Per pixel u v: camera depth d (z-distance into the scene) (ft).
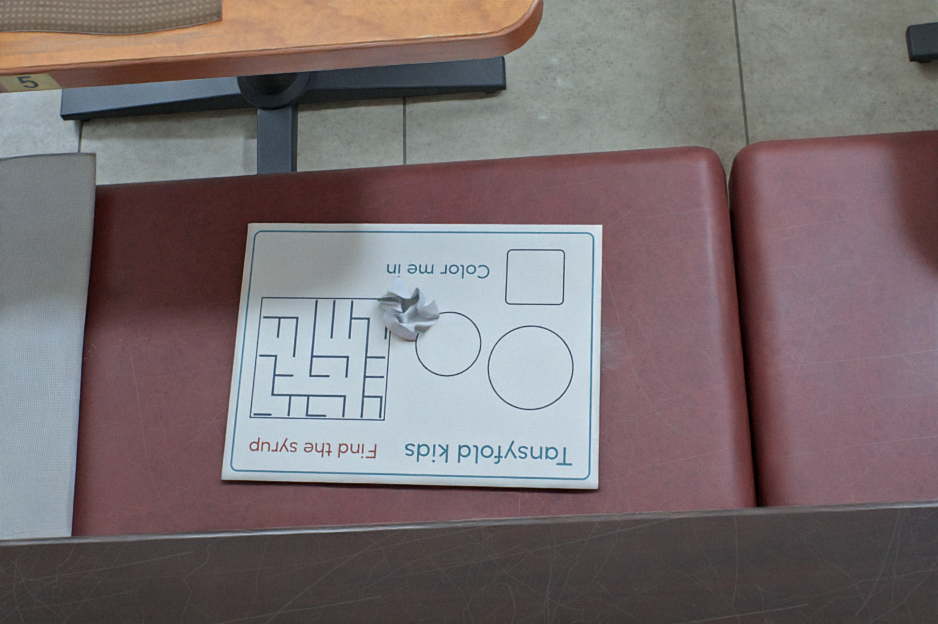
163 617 1.702
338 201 3.844
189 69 2.964
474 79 5.469
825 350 3.562
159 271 3.829
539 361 3.606
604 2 5.657
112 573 1.727
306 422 3.616
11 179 3.907
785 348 3.574
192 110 5.599
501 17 2.873
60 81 3.001
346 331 3.689
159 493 3.617
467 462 3.536
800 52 5.491
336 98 5.530
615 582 1.661
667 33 5.580
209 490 3.606
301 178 3.893
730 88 5.470
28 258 3.809
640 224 3.729
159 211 3.891
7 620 1.721
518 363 3.610
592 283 3.662
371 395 3.622
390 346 3.662
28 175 3.903
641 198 3.754
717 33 5.557
